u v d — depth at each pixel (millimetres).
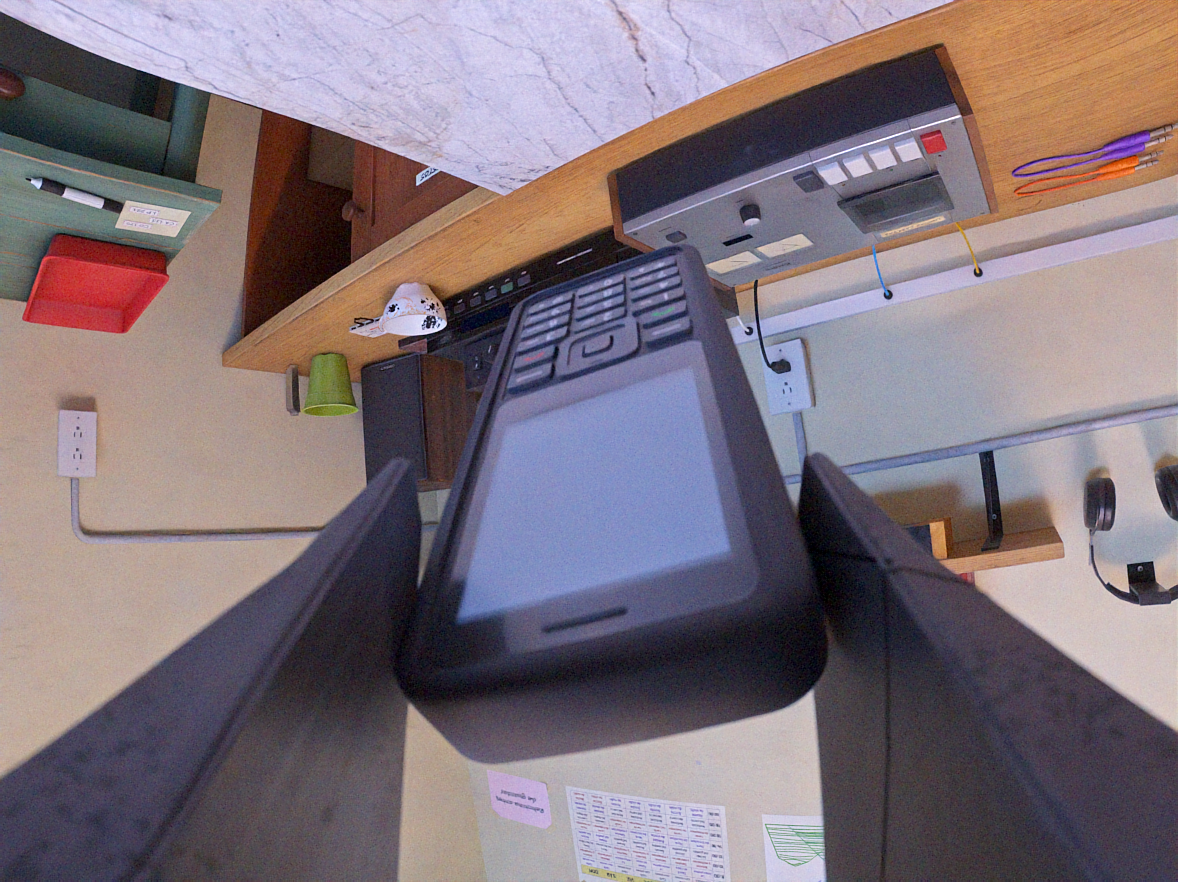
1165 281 742
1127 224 774
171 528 1106
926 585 61
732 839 1117
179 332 1181
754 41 470
